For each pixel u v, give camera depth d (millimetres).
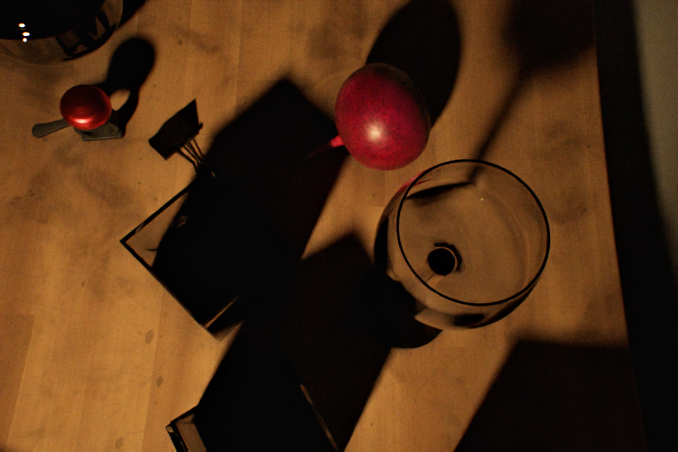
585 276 488
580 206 506
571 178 513
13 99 501
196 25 532
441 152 512
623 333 477
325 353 457
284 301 467
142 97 509
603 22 774
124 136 498
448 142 515
